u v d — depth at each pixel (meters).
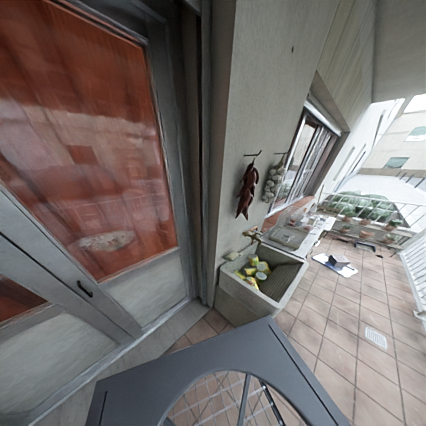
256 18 0.331
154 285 0.916
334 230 2.481
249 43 0.349
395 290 1.538
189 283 1.216
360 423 0.753
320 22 0.482
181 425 0.740
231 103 0.397
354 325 1.204
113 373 0.914
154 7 0.336
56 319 0.578
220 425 0.742
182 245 0.890
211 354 0.556
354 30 0.657
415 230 2.110
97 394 0.458
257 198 0.832
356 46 0.750
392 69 1.164
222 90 0.384
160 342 1.072
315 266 1.873
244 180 0.595
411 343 1.089
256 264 1.119
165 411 0.429
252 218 0.933
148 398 0.452
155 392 0.464
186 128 0.528
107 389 0.468
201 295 1.364
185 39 0.393
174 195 0.663
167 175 0.597
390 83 1.371
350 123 1.555
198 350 0.567
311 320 1.237
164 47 0.396
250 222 0.943
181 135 0.529
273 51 0.408
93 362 0.872
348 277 1.702
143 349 1.031
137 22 0.342
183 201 0.719
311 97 0.842
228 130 0.436
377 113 2.784
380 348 1.057
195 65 0.406
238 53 0.342
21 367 0.576
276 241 1.196
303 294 1.477
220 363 0.532
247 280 0.902
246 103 0.433
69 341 0.675
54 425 0.734
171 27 0.372
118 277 0.672
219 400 0.819
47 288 0.488
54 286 0.500
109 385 0.477
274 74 0.454
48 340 0.599
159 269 0.872
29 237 0.395
